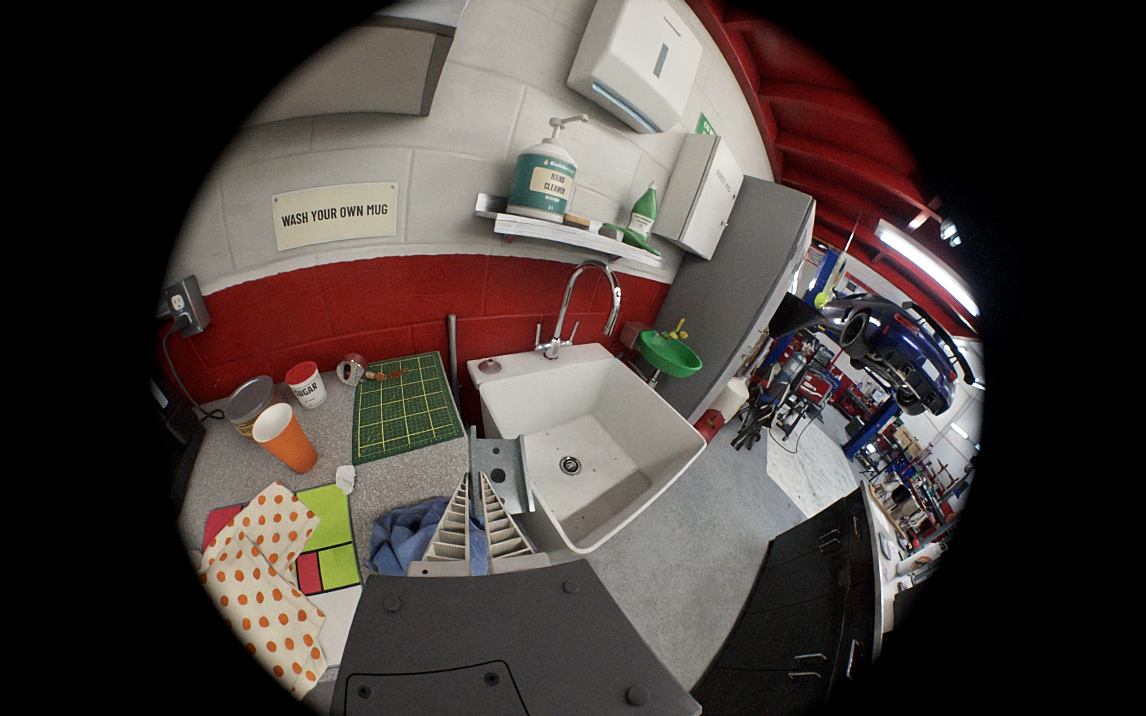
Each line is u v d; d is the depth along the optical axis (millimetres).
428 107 177
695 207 551
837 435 3242
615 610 56
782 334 1451
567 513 667
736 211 643
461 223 402
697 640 640
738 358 963
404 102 146
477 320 592
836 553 489
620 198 556
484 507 131
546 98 272
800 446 2357
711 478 1593
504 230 336
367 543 203
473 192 368
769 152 633
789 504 1477
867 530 396
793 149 493
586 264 537
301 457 211
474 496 153
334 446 283
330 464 257
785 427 2361
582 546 428
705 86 317
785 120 393
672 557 1045
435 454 353
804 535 829
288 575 104
